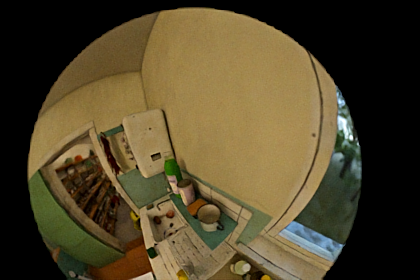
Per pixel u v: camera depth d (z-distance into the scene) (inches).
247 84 3.49
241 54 2.00
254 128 5.02
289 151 3.54
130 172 31.80
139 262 31.70
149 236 24.03
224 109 6.17
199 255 17.38
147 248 19.70
